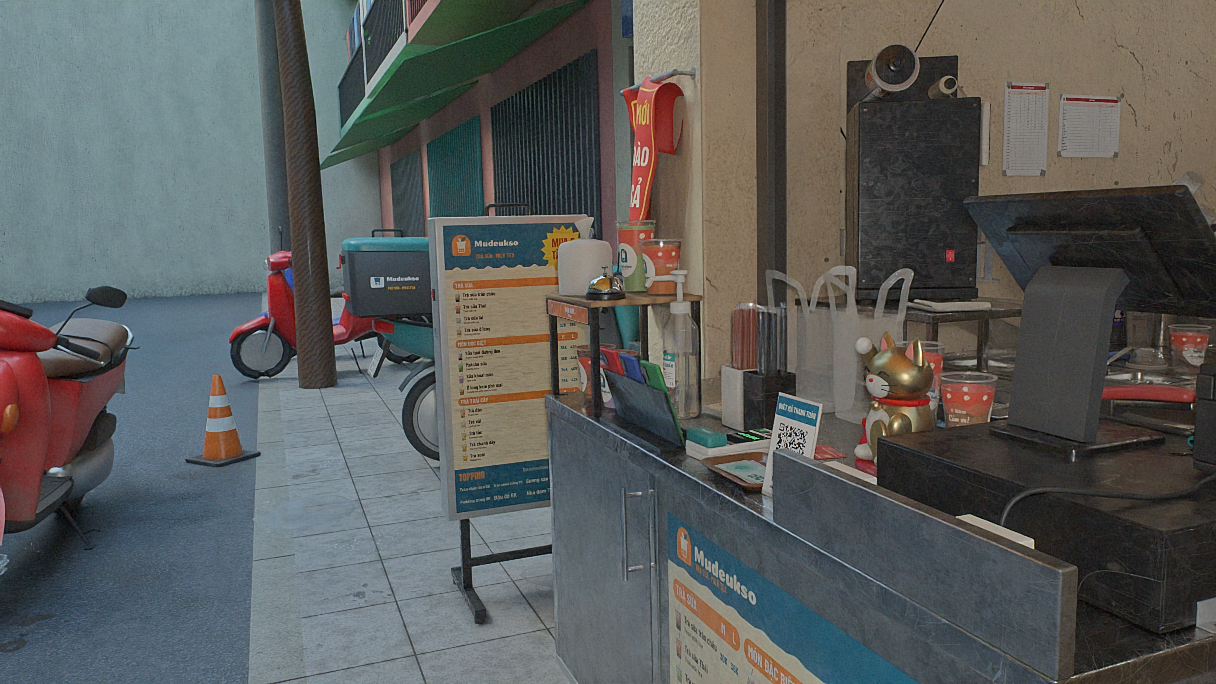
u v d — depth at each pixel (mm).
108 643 2644
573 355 2858
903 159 2130
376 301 4112
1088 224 1097
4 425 2850
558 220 2792
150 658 2542
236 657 2535
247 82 18483
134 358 8974
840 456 1472
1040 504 938
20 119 17085
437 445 4466
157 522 3761
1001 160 2967
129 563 3293
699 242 2364
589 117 6985
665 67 2485
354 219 19566
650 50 2570
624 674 1733
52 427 3482
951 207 2127
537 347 2810
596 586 1855
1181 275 1048
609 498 1744
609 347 2004
